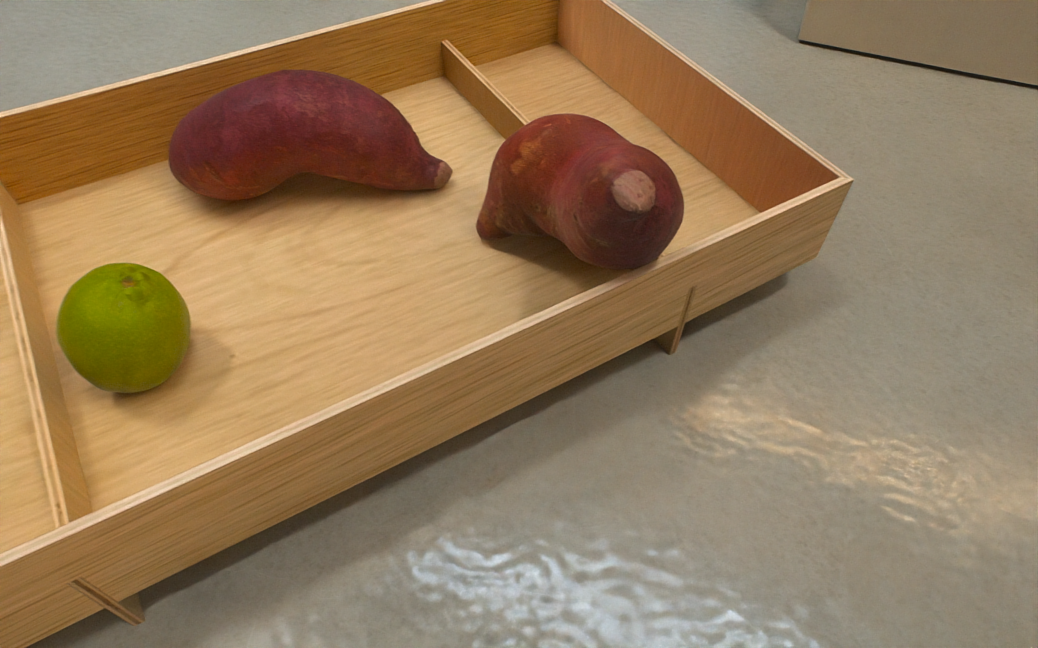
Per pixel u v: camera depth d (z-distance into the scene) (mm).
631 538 353
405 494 366
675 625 327
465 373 319
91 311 315
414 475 373
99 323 315
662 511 363
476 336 391
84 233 435
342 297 407
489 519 358
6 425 349
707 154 481
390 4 686
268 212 450
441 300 407
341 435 302
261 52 464
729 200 466
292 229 441
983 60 611
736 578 342
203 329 390
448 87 542
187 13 668
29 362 339
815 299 456
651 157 313
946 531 359
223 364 375
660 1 700
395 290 411
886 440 392
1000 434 395
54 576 266
